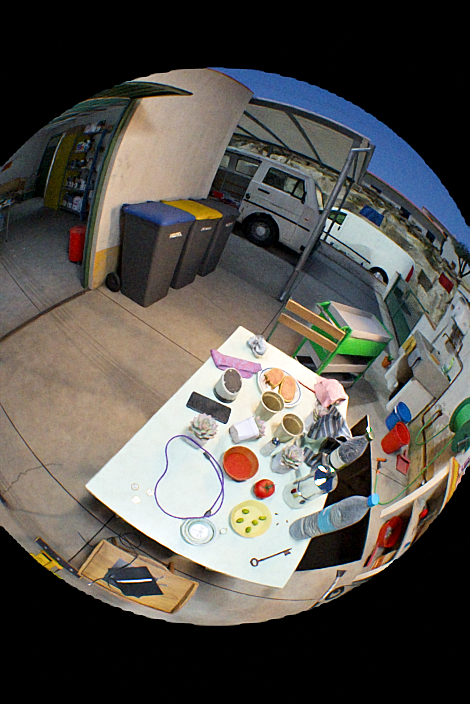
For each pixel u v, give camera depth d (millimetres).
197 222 2183
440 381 1887
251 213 4564
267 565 490
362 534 732
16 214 3284
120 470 610
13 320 1659
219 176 5892
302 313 1569
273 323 2877
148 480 618
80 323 1936
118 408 1542
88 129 2500
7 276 1990
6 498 725
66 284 2226
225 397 886
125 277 2250
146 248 1960
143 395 1682
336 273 5761
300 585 860
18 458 986
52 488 980
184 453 719
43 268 2291
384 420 2297
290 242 4499
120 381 1695
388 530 1168
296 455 704
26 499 826
